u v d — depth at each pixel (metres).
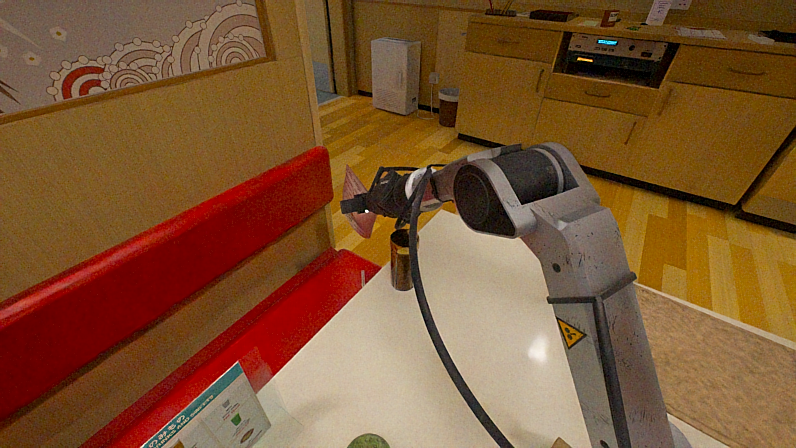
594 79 2.055
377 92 3.232
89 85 0.531
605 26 1.930
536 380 0.492
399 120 3.136
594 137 2.197
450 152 2.635
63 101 0.509
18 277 0.523
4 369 0.504
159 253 0.634
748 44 1.626
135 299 0.628
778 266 1.695
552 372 0.502
